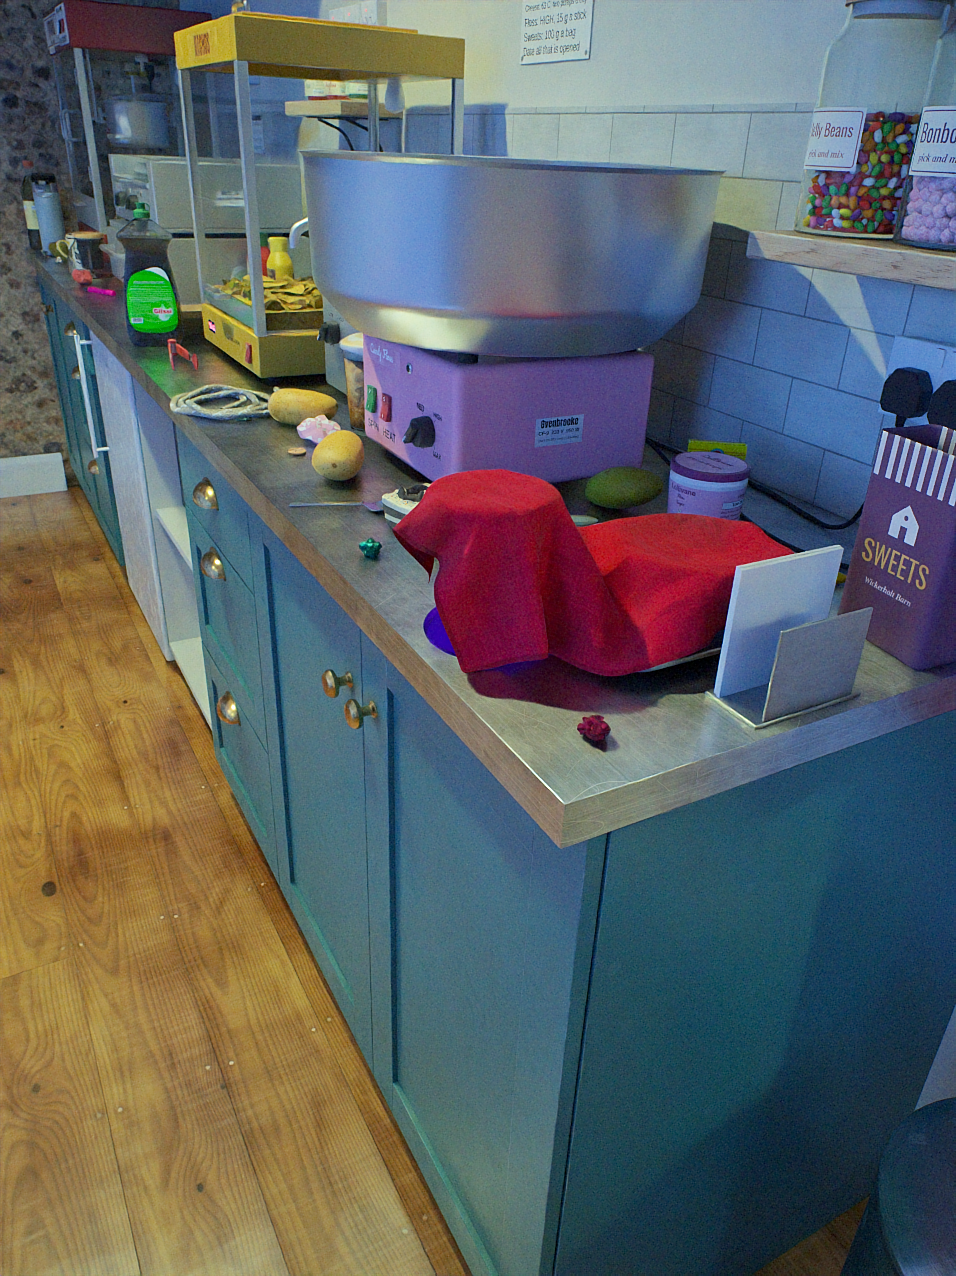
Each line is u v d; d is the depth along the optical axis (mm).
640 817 690
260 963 1677
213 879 1860
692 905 777
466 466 1112
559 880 725
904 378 1001
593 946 739
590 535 903
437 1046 1101
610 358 1153
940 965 1102
